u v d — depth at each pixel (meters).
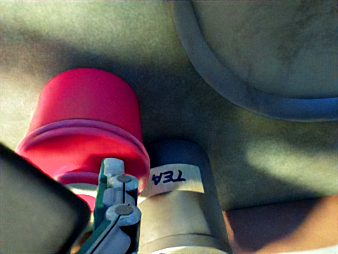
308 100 0.339
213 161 0.399
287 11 0.271
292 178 0.438
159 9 0.263
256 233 0.451
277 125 0.367
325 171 0.434
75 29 0.268
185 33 0.260
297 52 0.299
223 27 0.275
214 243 0.284
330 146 0.400
